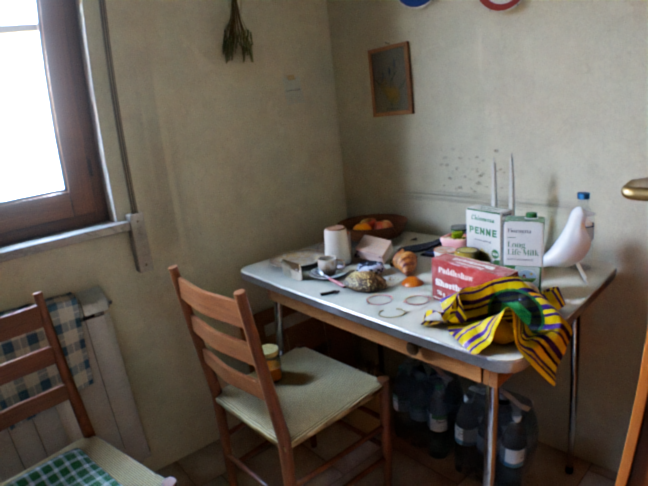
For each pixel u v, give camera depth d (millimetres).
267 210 1798
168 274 1563
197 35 1500
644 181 526
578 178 1242
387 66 1674
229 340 1060
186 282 1144
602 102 1130
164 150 1491
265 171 1766
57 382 1235
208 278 1669
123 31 1335
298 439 1103
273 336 1824
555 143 1270
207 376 1296
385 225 1640
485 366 811
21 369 1037
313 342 1955
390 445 1358
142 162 1448
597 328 1296
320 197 1968
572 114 1206
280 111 1771
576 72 1163
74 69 1336
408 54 1585
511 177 1295
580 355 1359
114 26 1314
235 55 1607
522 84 1300
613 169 1155
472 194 1545
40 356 1073
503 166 1425
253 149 1717
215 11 1527
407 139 1706
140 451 1442
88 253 1373
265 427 1148
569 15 1129
